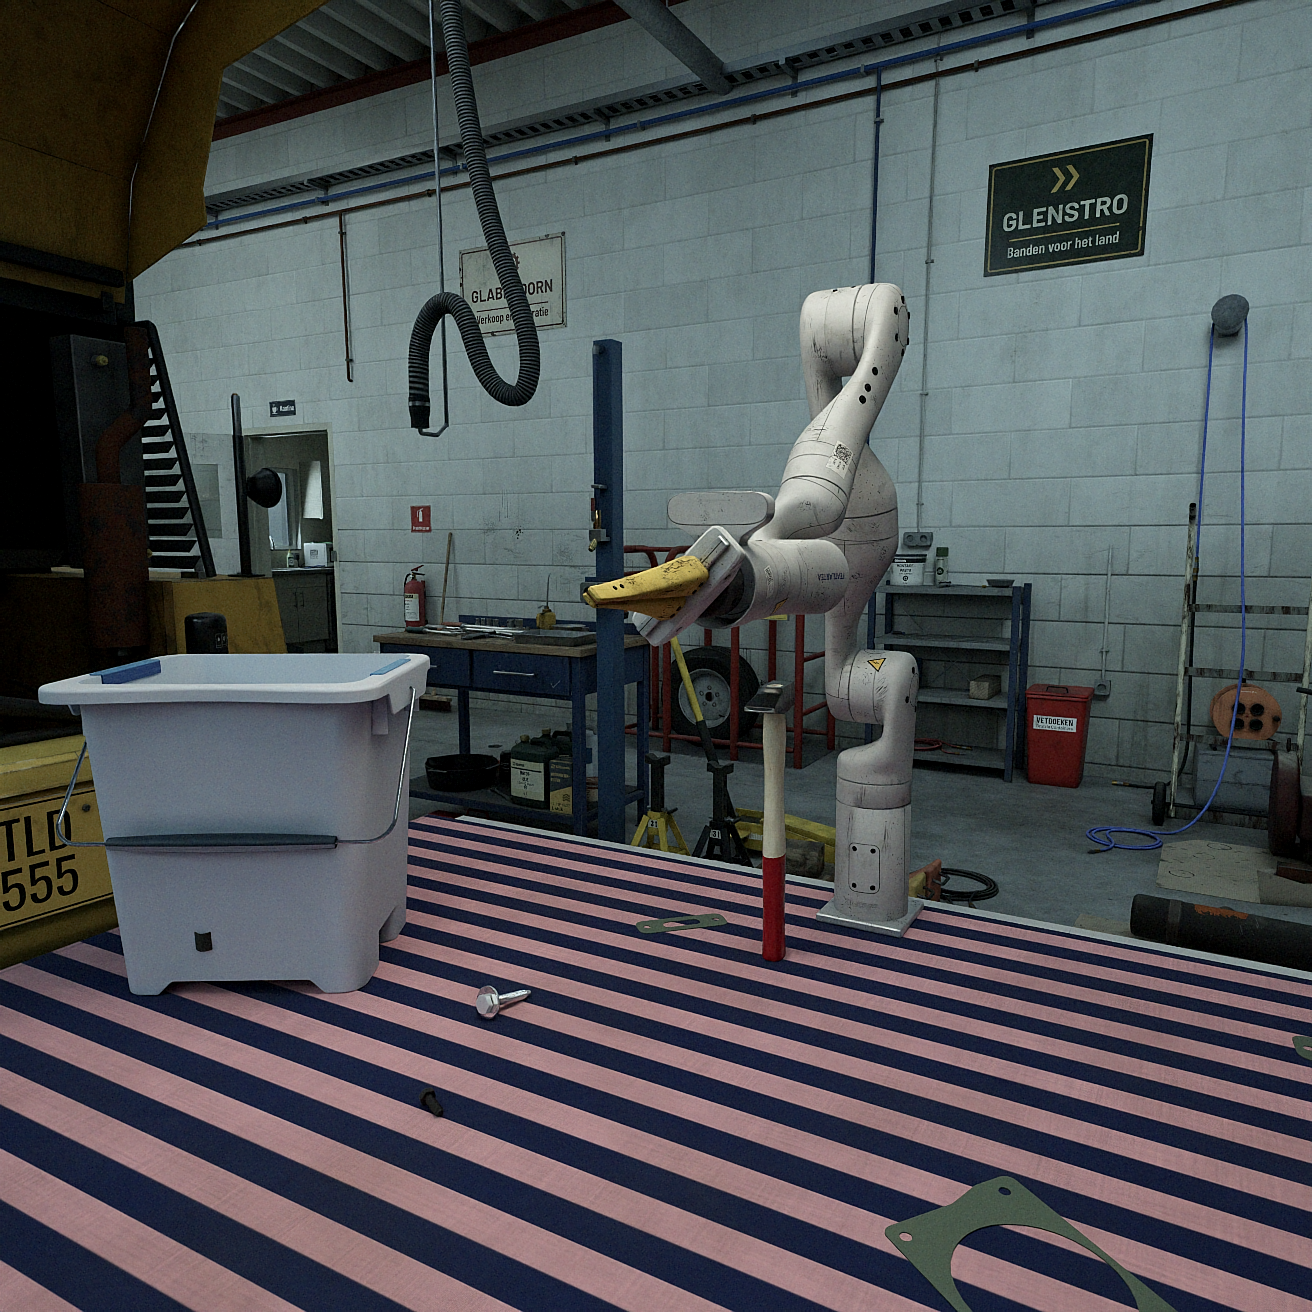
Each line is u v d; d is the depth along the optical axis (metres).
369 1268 0.660
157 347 2.701
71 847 1.730
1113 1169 0.760
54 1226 0.705
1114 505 5.022
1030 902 3.454
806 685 5.964
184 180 2.511
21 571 2.958
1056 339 5.067
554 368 6.599
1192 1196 0.732
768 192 5.728
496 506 6.977
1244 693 4.571
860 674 1.178
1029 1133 0.803
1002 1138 0.796
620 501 3.705
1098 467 5.038
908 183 5.340
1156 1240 0.687
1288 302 4.580
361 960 1.048
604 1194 0.729
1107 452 5.011
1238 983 1.070
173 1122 0.823
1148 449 4.920
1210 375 4.687
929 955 1.133
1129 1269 0.660
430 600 7.390
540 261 6.549
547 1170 0.756
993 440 5.272
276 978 1.040
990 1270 0.657
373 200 7.203
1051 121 4.973
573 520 6.666
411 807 4.652
